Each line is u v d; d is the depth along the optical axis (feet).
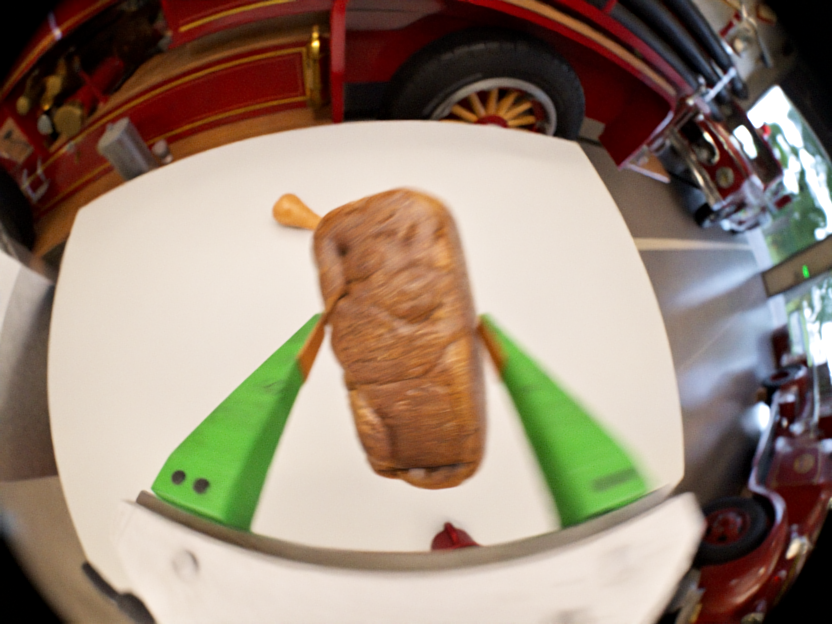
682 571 3.162
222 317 1.469
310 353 0.360
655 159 4.596
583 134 7.312
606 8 1.270
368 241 0.376
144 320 1.337
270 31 2.042
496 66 2.270
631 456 0.168
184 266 1.503
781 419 3.630
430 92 2.602
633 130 3.455
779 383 4.947
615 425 1.693
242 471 0.169
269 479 1.252
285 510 1.210
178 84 1.883
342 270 0.392
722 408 5.224
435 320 0.377
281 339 1.504
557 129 3.373
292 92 2.840
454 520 1.347
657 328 2.068
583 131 7.404
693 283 6.380
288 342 0.345
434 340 0.373
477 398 0.395
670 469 1.655
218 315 1.467
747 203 5.199
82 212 1.378
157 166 2.434
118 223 1.460
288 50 2.180
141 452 1.077
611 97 3.263
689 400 4.929
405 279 0.372
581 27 1.467
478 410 0.391
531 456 0.234
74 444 0.856
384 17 2.012
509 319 1.784
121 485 0.931
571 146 2.648
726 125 5.018
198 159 1.768
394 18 2.046
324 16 2.086
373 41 2.336
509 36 1.936
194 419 1.254
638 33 1.478
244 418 0.214
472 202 2.026
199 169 1.739
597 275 2.065
